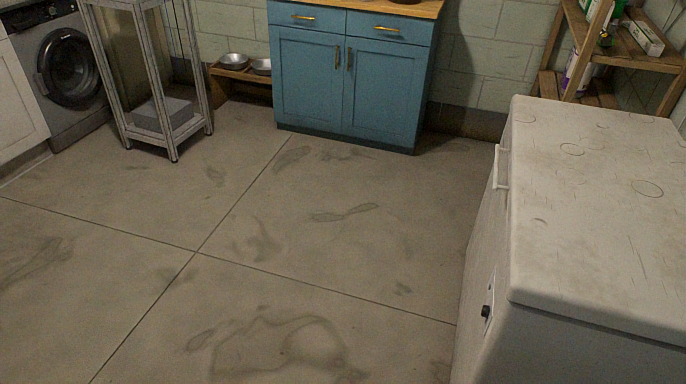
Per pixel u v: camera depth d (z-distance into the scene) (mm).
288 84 2703
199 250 2055
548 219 1022
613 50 1674
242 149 2757
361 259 2047
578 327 871
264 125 3006
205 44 3180
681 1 1777
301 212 2297
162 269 1955
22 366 1572
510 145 1330
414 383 1575
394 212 2325
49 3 2360
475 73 2699
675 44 1743
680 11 1765
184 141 2806
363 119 2684
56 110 2549
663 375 876
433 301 1869
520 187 1118
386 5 2240
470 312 1403
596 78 2454
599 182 1148
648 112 1848
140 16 2074
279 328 1736
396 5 2247
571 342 901
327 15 2362
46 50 2365
